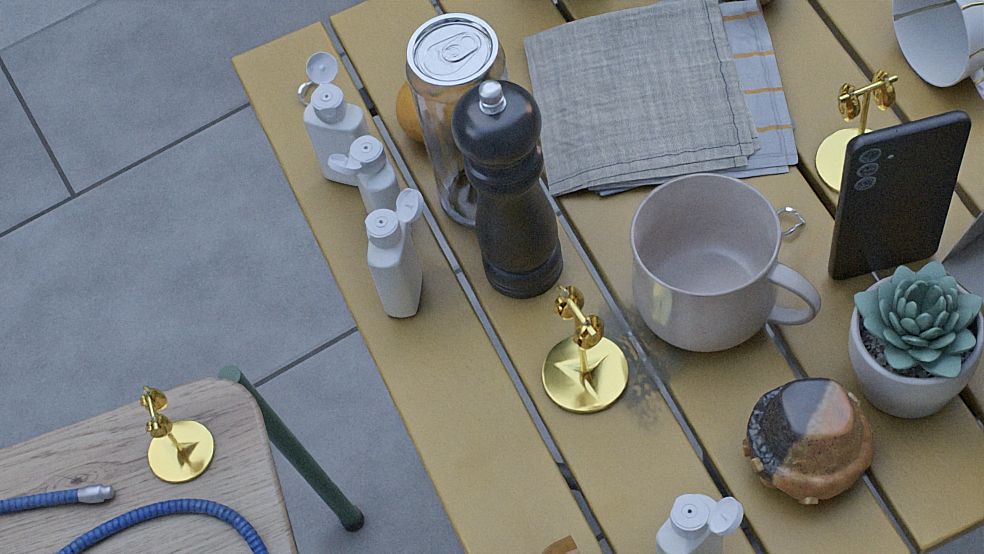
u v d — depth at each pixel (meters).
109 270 2.018
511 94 0.947
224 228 2.032
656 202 1.026
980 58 1.095
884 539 0.974
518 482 1.021
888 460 1.001
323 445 1.854
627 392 1.046
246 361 1.925
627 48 1.180
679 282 1.074
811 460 0.952
